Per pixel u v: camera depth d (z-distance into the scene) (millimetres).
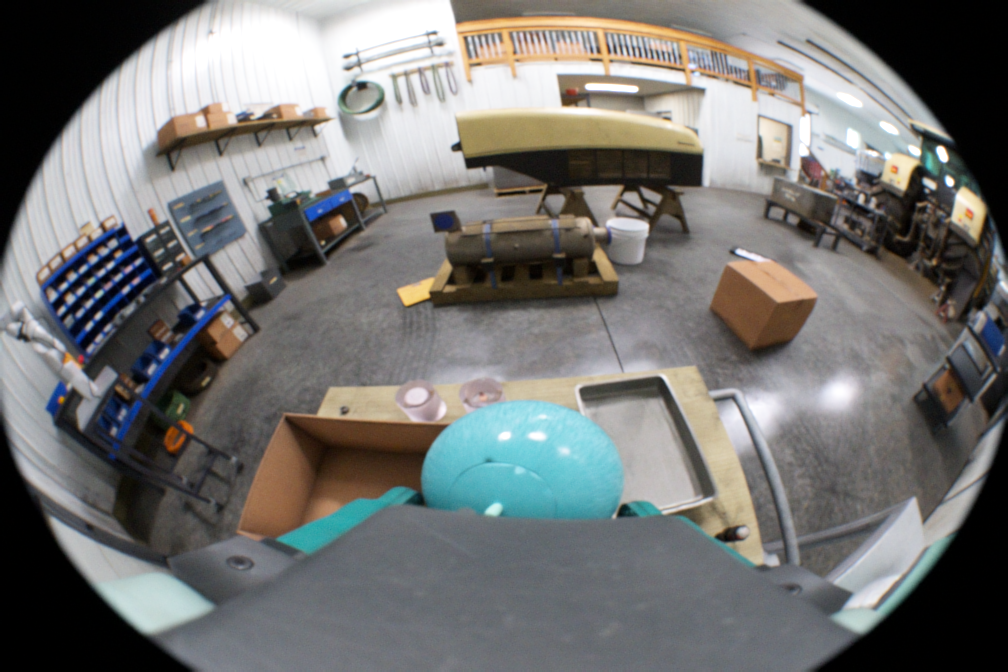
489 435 94
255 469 1116
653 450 379
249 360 1858
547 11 2828
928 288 1418
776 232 2700
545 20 2213
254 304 2670
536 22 2269
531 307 1895
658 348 1480
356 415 499
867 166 3124
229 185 2071
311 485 379
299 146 3035
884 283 1655
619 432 413
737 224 2893
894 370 921
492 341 1685
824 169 3608
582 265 1815
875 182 1864
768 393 1127
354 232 4096
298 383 1596
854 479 616
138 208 1049
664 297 1823
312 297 2492
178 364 1700
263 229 2674
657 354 1448
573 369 1450
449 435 104
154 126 720
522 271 2035
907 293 1448
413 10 1921
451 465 90
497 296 1987
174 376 1624
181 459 1126
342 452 433
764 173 4259
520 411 105
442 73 3307
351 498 365
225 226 2150
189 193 1557
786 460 844
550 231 1734
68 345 555
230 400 1532
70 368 323
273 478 308
